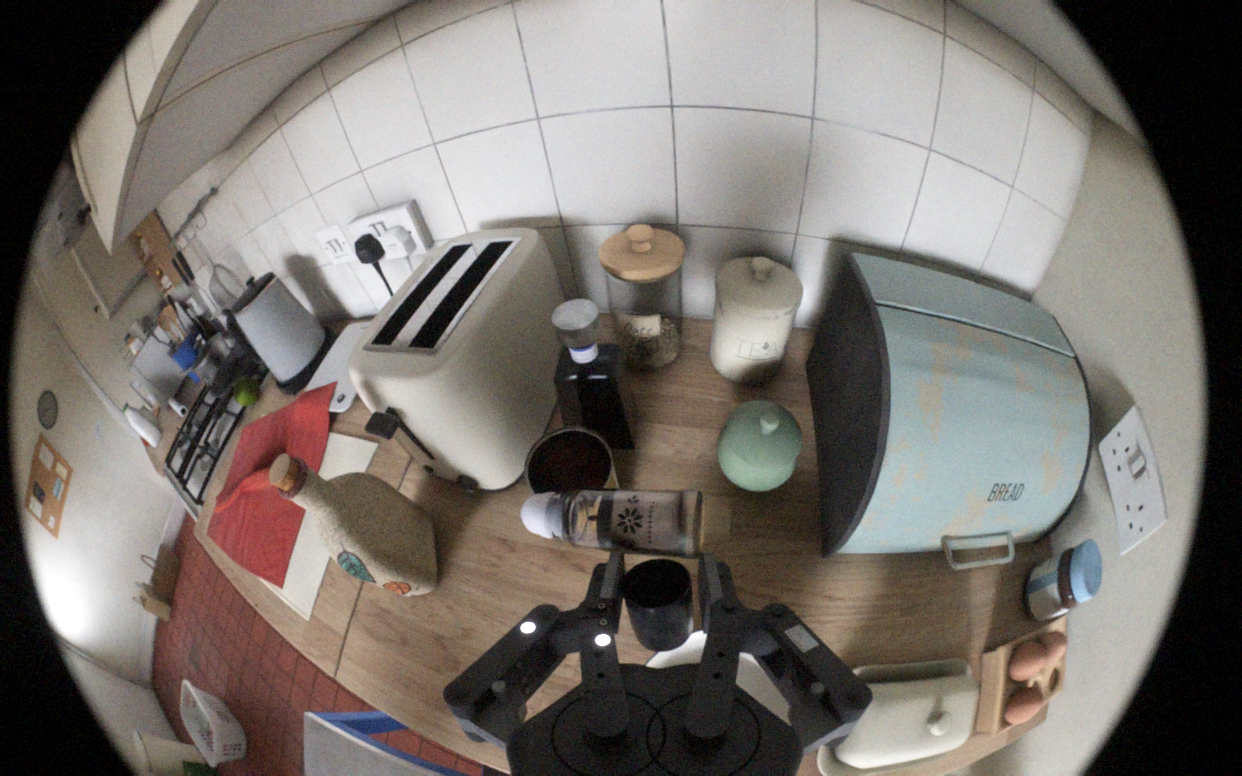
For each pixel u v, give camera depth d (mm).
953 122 195
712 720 70
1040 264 248
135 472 1047
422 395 276
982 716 143
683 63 261
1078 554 134
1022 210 216
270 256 568
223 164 349
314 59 221
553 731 76
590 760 67
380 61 264
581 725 79
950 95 171
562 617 132
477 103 324
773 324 372
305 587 351
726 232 418
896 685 191
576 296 558
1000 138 169
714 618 119
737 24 210
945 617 241
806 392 438
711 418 436
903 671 217
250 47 85
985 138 183
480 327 299
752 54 234
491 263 398
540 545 371
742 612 120
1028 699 94
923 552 291
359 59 255
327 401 525
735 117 298
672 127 326
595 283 531
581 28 242
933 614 248
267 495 445
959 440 222
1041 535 221
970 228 282
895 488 245
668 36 238
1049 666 111
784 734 66
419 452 366
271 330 497
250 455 505
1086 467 160
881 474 246
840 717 68
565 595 337
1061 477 181
